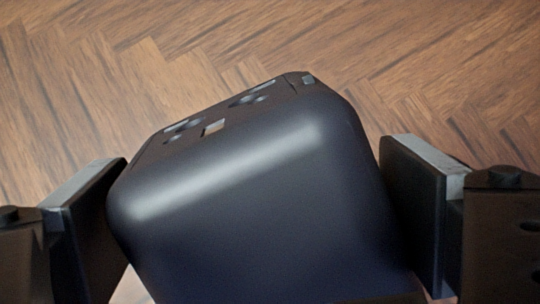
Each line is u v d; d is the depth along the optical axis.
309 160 0.077
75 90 0.328
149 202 0.077
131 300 0.292
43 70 0.332
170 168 0.079
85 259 0.075
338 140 0.077
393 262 0.084
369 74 0.329
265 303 0.083
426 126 0.319
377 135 0.318
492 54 0.333
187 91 0.326
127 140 0.318
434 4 0.343
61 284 0.067
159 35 0.337
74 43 0.337
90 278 0.076
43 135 0.320
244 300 0.083
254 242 0.080
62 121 0.322
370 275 0.083
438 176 0.072
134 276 0.296
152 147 0.097
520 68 0.330
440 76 0.328
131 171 0.083
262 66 0.331
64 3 0.346
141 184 0.079
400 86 0.326
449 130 0.319
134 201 0.078
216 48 0.334
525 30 0.338
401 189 0.093
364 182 0.080
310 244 0.081
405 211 0.091
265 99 0.092
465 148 0.315
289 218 0.079
